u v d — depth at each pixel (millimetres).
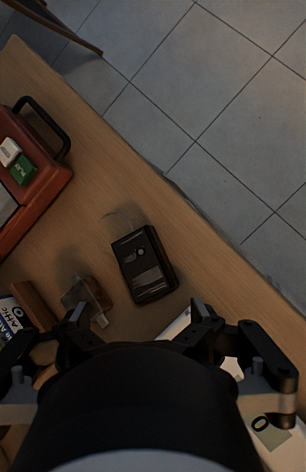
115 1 1481
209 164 1285
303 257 1147
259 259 1199
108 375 89
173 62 1361
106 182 422
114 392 80
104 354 101
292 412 128
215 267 365
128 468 57
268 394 128
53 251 447
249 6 1256
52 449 67
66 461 62
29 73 478
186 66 1340
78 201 436
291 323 334
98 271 420
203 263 370
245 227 1223
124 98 1438
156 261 366
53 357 175
